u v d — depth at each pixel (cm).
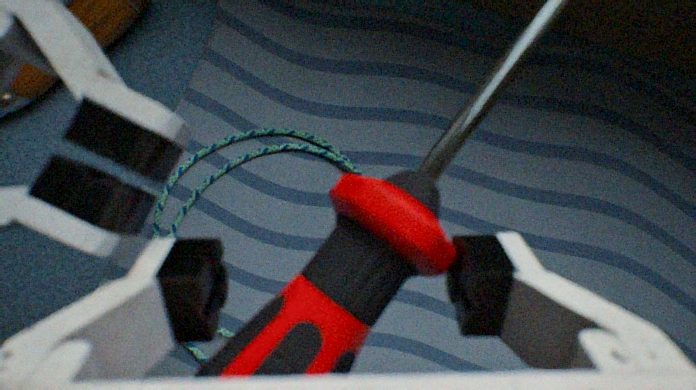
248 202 27.7
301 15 29.1
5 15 8.2
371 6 29.5
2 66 10.2
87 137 8.4
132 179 27.8
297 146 27.7
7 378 6.2
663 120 28.8
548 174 28.3
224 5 29.1
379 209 8.6
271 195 27.7
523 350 8.8
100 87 8.5
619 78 29.1
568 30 38.2
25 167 27.7
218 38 28.8
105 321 7.5
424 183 9.6
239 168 27.9
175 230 27.0
